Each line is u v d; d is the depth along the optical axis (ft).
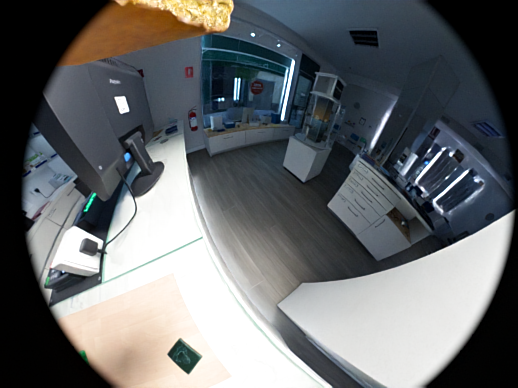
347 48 3.051
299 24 2.260
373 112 8.123
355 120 10.768
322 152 4.804
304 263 3.240
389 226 2.373
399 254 3.207
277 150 8.264
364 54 2.742
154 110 3.295
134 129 0.571
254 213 4.371
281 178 6.023
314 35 2.989
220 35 2.197
